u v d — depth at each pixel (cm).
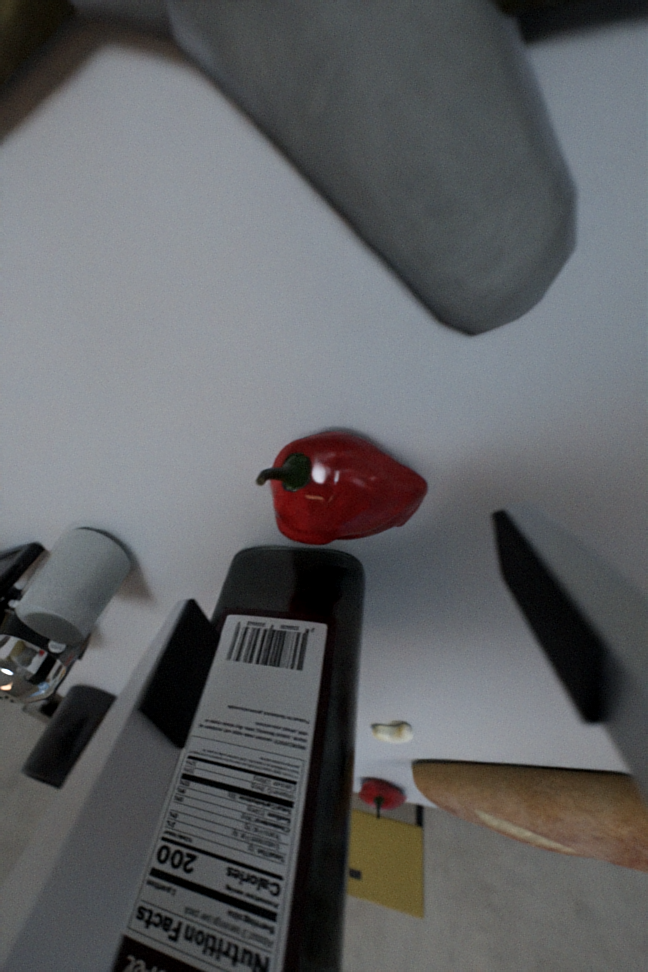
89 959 5.0
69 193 9.0
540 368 9.2
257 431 12.5
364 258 8.5
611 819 22.3
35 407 14.1
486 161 6.2
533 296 7.6
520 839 25.8
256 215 8.5
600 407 9.5
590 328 8.4
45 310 11.3
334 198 7.3
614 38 5.8
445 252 7.1
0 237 10.1
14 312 11.6
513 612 15.7
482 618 16.4
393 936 101.3
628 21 5.7
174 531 17.4
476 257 7.1
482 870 103.3
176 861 9.2
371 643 20.1
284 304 9.6
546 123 6.1
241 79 6.4
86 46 7.3
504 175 6.3
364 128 6.3
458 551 14.0
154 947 8.2
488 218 6.7
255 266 9.2
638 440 9.8
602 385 9.1
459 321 8.2
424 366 9.8
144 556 19.6
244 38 5.9
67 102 7.9
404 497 11.3
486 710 22.3
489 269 7.2
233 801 9.8
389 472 10.9
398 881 89.2
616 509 11.3
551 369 9.2
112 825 5.8
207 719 11.4
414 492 11.4
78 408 13.7
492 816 26.1
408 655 20.1
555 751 23.9
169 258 9.5
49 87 7.8
